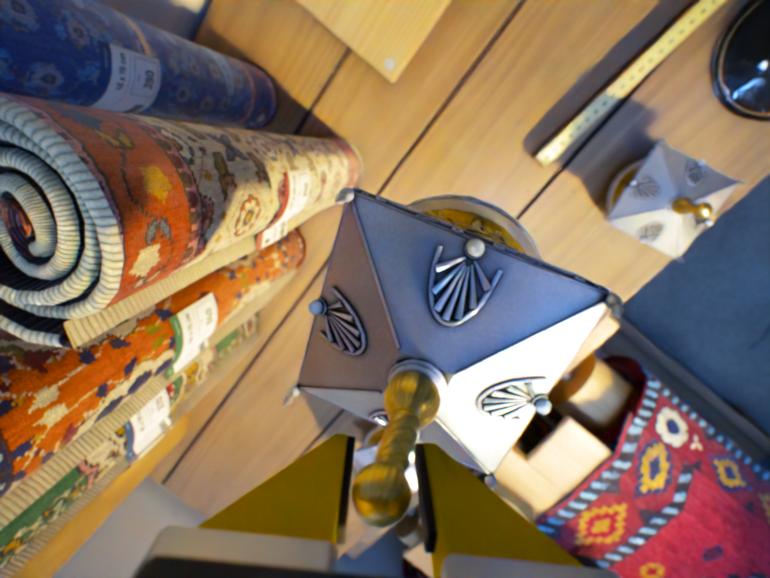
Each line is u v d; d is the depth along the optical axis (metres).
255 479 0.679
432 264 0.120
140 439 0.362
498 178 0.481
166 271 0.170
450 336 0.119
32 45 0.208
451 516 0.087
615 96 0.421
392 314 0.121
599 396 0.653
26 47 0.206
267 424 0.641
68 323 0.146
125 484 0.534
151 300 0.185
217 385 0.634
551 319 0.117
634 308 1.298
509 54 0.442
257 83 0.446
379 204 0.123
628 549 0.622
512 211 0.489
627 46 0.424
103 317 0.160
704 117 0.431
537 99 0.450
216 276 0.348
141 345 0.255
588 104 0.435
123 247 0.134
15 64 0.205
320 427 0.626
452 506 0.090
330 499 0.088
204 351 0.340
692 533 0.609
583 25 0.424
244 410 0.640
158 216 0.149
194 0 0.470
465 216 0.160
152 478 0.717
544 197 0.479
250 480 0.682
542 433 1.141
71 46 0.228
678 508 0.603
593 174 0.463
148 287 0.184
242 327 0.539
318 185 0.345
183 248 0.171
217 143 0.208
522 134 0.463
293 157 0.297
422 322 0.120
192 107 0.352
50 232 0.133
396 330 0.121
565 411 0.682
